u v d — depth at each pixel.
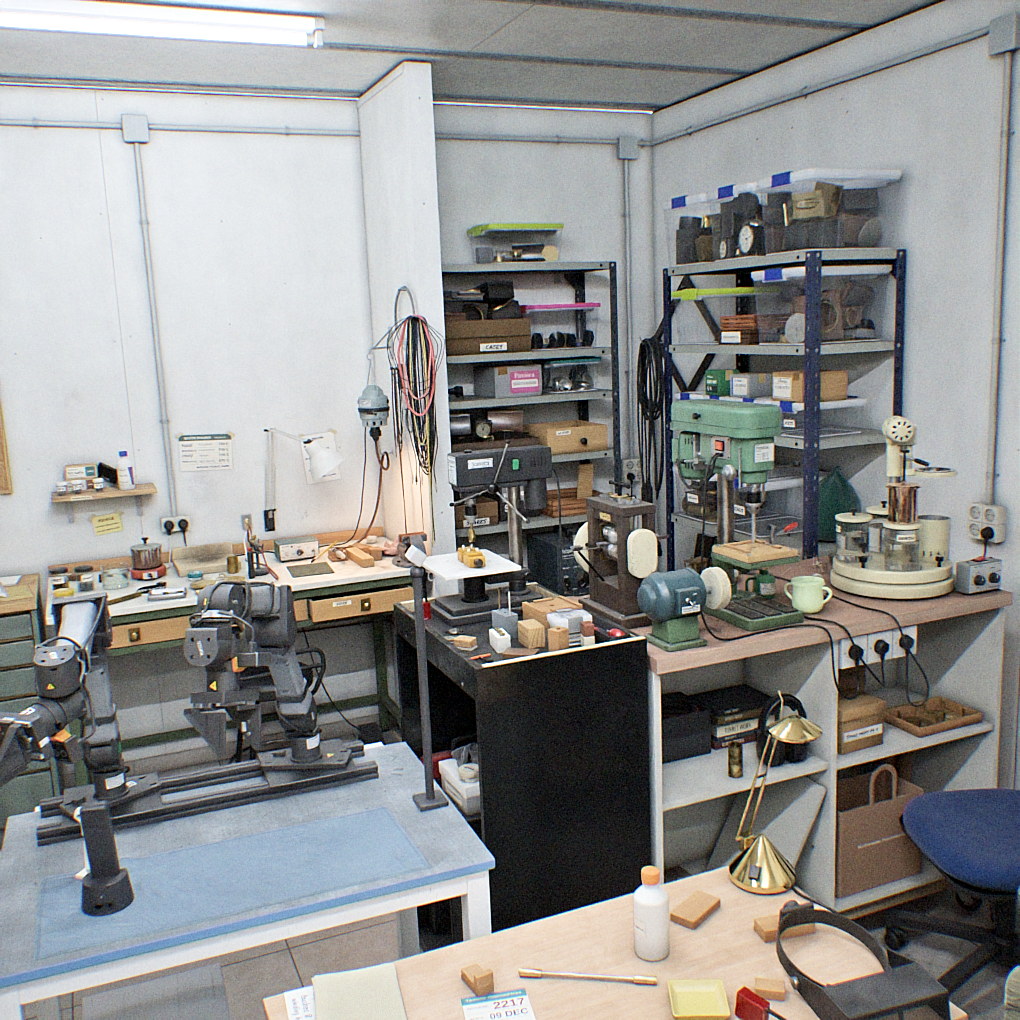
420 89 3.734
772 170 4.079
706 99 4.429
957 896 3.142
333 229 4.337
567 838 2.498
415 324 3.823
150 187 4.035
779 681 2.960
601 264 4.465
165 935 1.683
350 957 3.029
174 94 4.020
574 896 2.531
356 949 3.067
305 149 4.244
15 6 2.832
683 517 4.228
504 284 4.394
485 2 3.084
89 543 4.143
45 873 1.895
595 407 4.951
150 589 3.814
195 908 1.757
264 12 3.090
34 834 2.048
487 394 4.488
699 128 4.462
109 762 2.054
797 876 2.982
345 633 4.625
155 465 4.198
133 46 3.388
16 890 1.841
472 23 3.293
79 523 4.117
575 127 4.697
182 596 3.661
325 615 3.820
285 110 4.191
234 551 4.351
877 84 3.524
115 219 4.003
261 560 4.222
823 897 2.881
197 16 3.015
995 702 3.006
